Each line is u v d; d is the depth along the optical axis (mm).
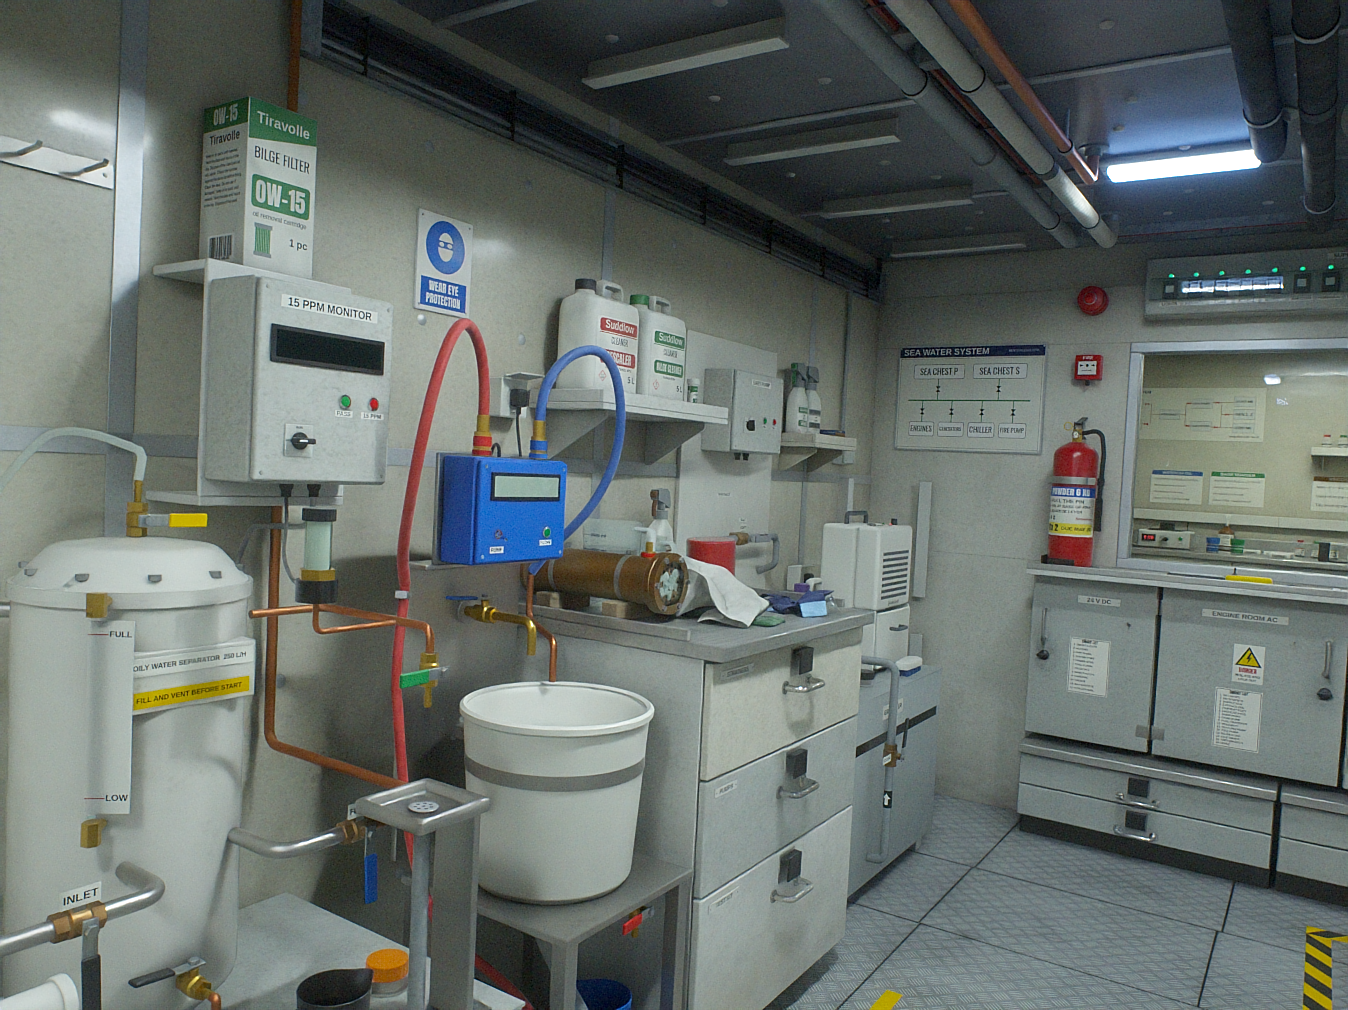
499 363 2205
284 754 1804
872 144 2438
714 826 1862
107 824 1185
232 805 1318
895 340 3957
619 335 2290
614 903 1657
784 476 3381
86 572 1185
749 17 1896
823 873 2302
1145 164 2544
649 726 1898
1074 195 2602
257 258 1542
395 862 2041
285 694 1798
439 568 1759
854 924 2692
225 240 1548
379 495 1949
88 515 1490
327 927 1653
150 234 1541
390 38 1874
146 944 1213
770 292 3224
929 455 3880
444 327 2063
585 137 2373
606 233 2488
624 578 2039
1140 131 2385
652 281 2672
